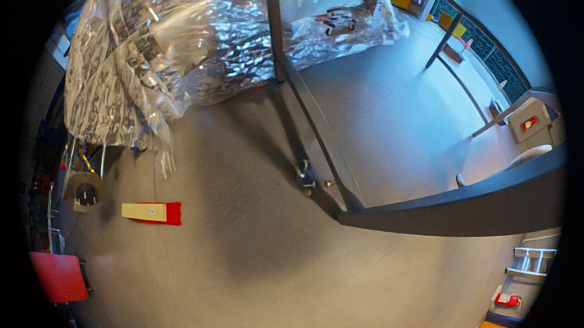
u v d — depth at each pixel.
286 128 0.738
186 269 0.539
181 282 0.514
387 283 0.503
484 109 0.862
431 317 0.377
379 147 0.700
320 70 0.869
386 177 0.654
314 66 0.883
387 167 0.669
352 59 0.917
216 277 0.535
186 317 0.444
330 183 0.634
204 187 0.660
